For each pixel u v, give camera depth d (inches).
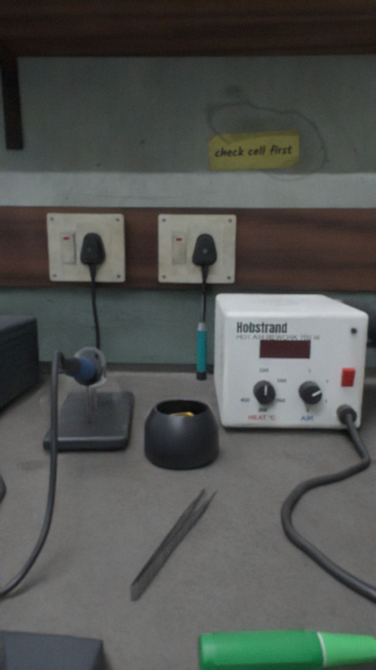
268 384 18.55
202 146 28.10
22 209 28.67
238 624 9.90
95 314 27.90
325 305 20.59
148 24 23.12
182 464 16.20
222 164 28.14
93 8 21.63
